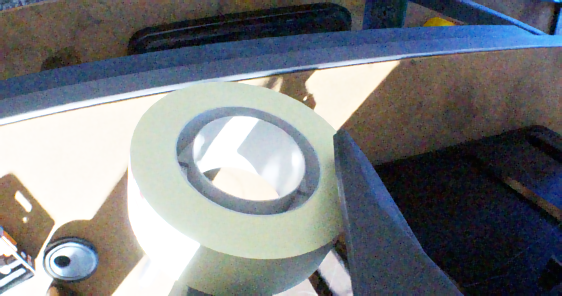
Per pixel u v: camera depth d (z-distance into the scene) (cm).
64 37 68.1
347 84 32.7
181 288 9.4
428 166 39.0
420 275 5.8
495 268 25.4
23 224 26.0
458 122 42.3
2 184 23.8
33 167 24.4
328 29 88.8
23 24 63.1
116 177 27.7
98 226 29.0
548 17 135.3
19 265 26.6
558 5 131.9
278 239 8.5
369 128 36.4
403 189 35.2
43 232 27.1
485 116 44.2
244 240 8.3
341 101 33.3
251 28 79.8
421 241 28.0
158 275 34.3
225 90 11.3
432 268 5.7
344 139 9.5
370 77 33.4
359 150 9.9
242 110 11.1
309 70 30.5
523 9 125.8
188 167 10.1
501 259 27.4
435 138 41.8
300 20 83.6
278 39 42.3
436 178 37.1
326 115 33.4
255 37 82.2
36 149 23.9
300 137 11.0
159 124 9.8
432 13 108.3
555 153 42.9
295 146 10.6
